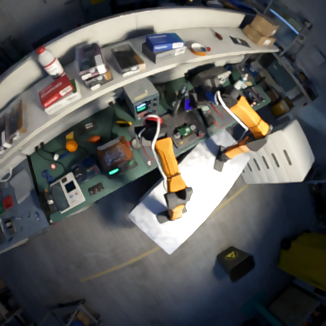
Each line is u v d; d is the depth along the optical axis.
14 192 0.661
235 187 1.608
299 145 0.832
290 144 0.818
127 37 0.491
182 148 0.841
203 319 1.164
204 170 0.865
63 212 0.695
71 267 1.212
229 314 1.189
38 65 0.359
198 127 0.863
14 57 1.384
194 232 1.455
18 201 0.654
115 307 1.139
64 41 0.347
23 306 0.831
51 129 0.700
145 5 1.924
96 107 0.790
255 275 1.365
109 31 0.418
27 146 0.662
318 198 1.734
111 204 1.440
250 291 1.298
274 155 1.028
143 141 0.607
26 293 0.943
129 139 0.825
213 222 1.496
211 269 1.366
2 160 0.347
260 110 1.920
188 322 1.143
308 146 0.849
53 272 1.151
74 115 0.732
